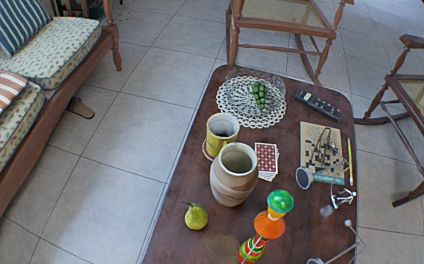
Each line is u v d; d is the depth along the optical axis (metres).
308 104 0.896
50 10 1.680
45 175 1.164
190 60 1.706
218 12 2.106
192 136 0.803
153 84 1.560
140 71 1.623
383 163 1.326
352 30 2.162
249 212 0.674
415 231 1.080
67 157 1.236
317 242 0.629
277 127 0.843
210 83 0.940
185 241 0.620
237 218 0.663
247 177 0.570
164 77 1.600
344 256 0.605
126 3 2.162
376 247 1.043
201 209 0.579
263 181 0.729
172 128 1.381
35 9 1.130
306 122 0.863
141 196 1.153
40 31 1.207
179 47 1.784
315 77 1.574
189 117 1.430
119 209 1.108
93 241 1.009
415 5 3.066
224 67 0.995
